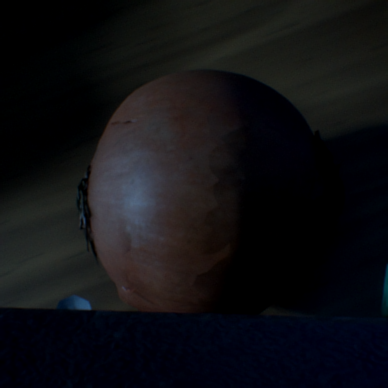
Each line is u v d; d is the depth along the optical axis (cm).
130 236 17.9
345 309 23.0
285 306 23.3
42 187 25.7
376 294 23.0
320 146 20.7
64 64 27.2
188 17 27.2
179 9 27.4
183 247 17.4
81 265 24.6
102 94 26.6
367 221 23.8
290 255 18.4
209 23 27.0
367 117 25.0
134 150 17.9
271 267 18.0
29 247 25.0
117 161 18.2
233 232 17.2
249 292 18.2
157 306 18.8
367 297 23.0
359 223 23.8
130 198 17.7
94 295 24.2
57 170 25.9
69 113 26.5
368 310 22.9
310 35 26.3
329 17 26.5
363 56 25.8
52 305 24.3
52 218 25.3
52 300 24.3
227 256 17.4
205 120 17.6
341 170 24.5
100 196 18.6
